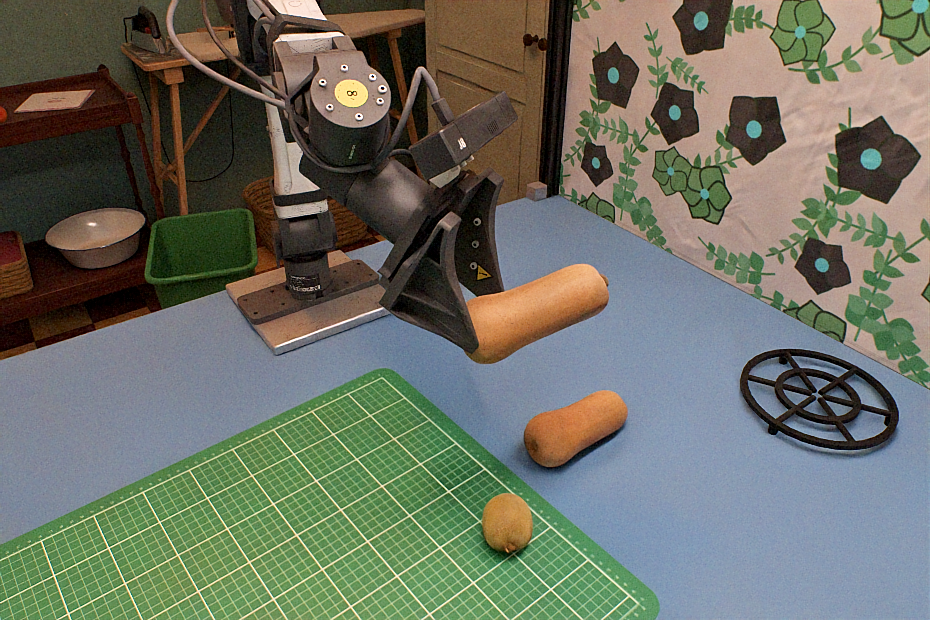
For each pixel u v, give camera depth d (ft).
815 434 2.628
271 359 3.004
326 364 2.977
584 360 3.008
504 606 2.020
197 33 8.468
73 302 7.722
